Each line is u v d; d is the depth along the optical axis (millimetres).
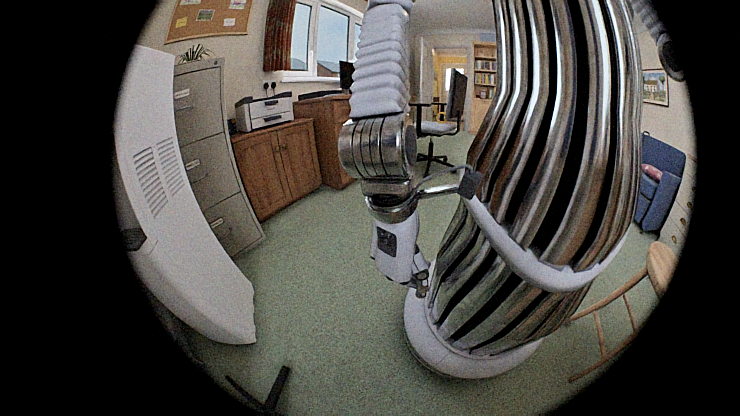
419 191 197
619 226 54
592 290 280
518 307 110
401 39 164
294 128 992
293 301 437
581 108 90
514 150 146
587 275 62
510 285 141
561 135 96
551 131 106
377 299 523
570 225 78
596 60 54
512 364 121
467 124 3804
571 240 75
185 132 282
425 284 219
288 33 1008
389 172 152
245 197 617
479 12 2106
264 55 914
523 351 141
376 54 158
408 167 156
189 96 265
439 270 250
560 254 82
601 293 226
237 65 754
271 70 1018
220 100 428
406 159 150
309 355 238
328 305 465
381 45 157
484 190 185
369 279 615
